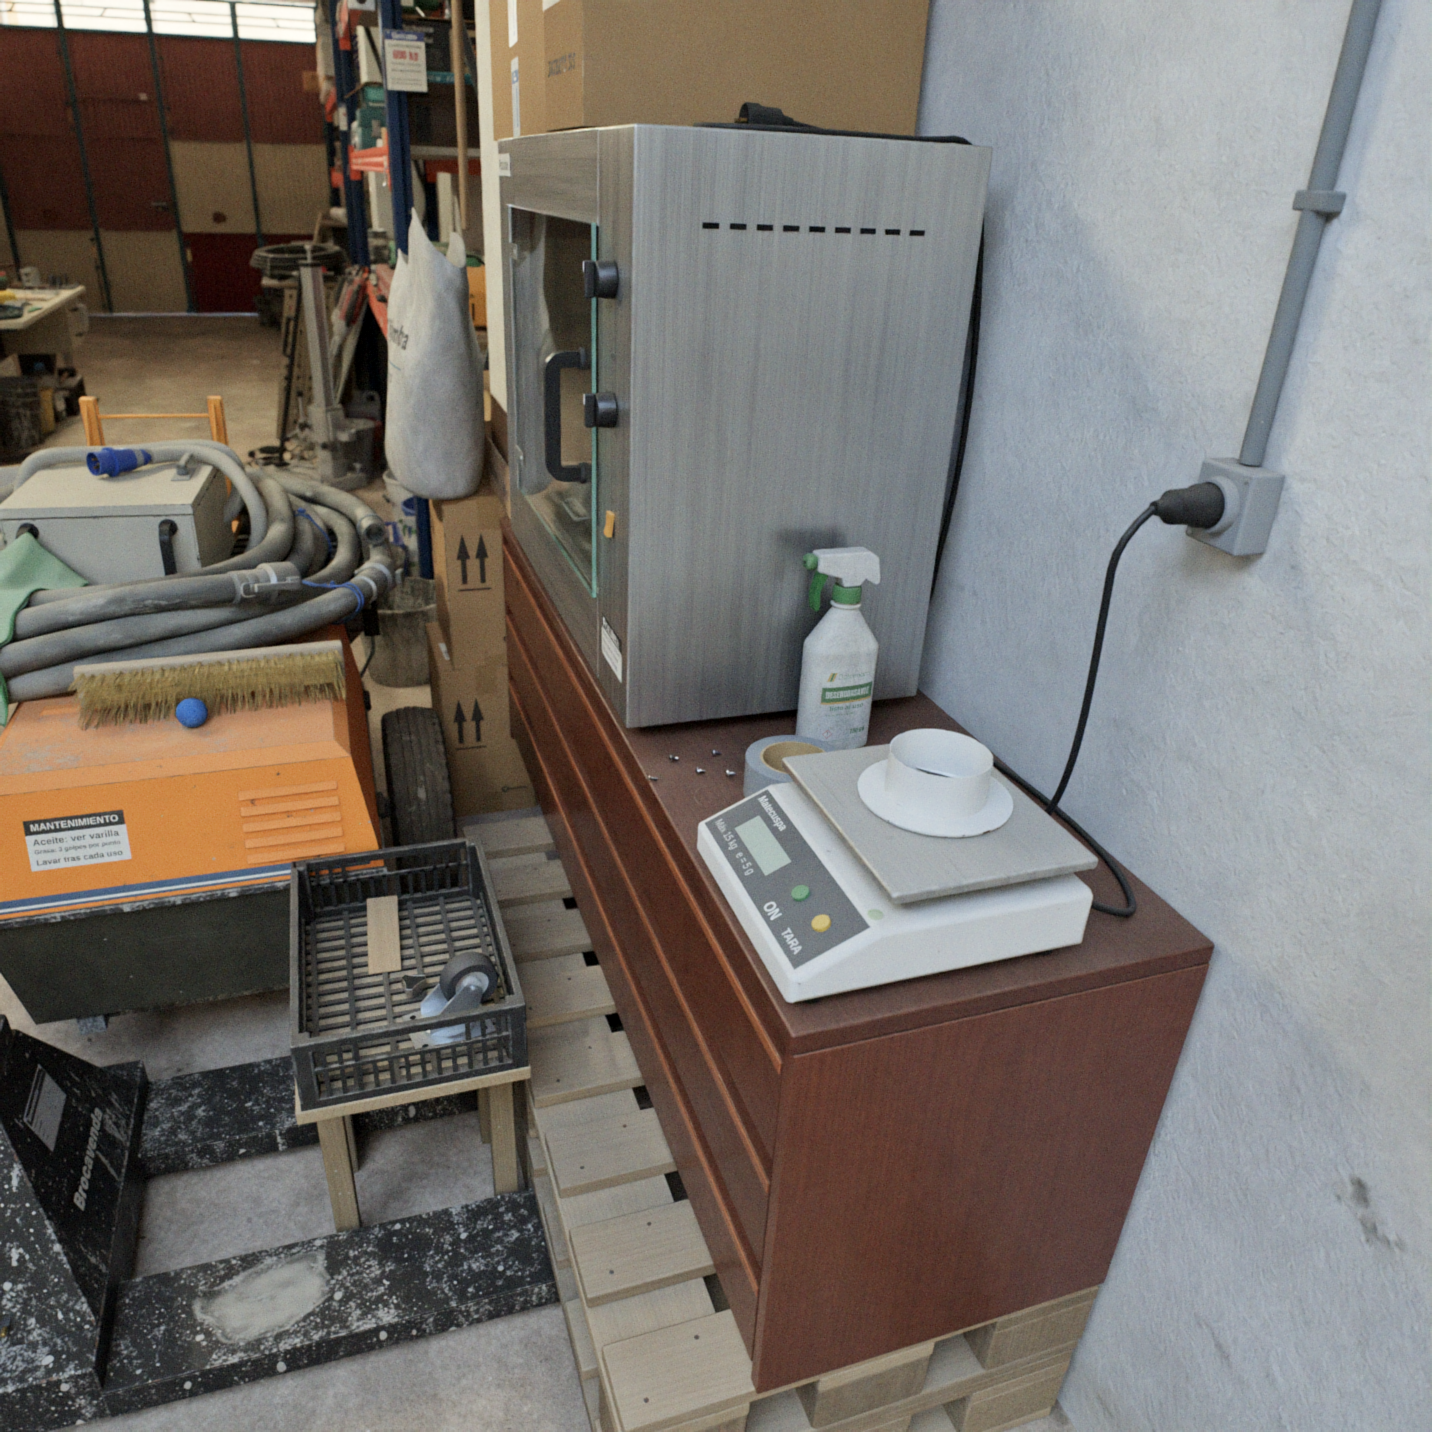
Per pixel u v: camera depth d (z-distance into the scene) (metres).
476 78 3.204
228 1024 1.992
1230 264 0.961
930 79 1.381
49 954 1.588
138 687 1.654
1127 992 1.029
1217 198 0.966
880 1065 0.959
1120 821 1.190
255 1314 1.400
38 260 10.243
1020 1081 1.037
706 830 1.105
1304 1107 0.984
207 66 9.999
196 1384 1.341
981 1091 1.024
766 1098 0.999
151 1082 1.747
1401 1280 0.901
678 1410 1.119
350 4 3.130
